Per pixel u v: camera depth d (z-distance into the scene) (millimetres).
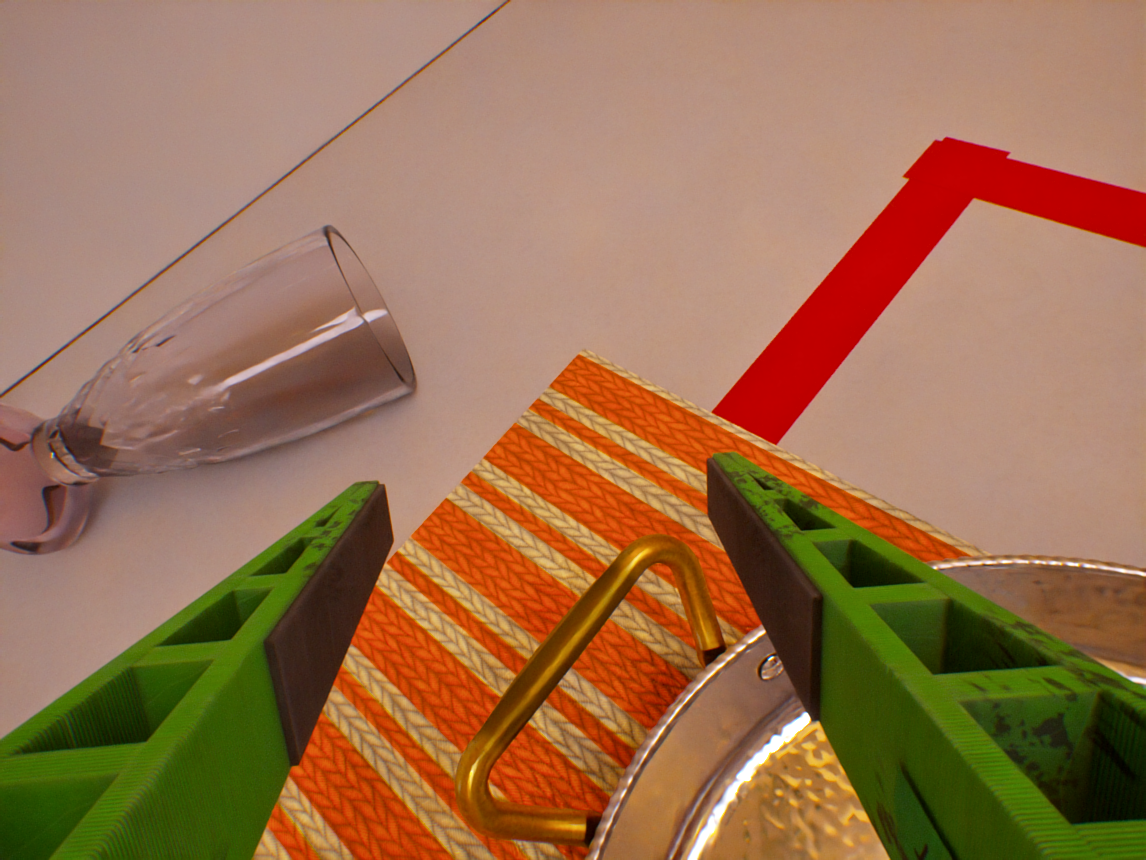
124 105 403
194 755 56
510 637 271
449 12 522
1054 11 401
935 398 289
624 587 210
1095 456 262
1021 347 293
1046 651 58
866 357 307
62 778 52
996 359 292
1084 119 353
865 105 395
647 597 268
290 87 464
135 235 438
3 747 56
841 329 317
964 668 67
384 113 504
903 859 57
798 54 434
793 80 421
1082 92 363
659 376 326
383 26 490
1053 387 280
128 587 328
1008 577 214
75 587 335
